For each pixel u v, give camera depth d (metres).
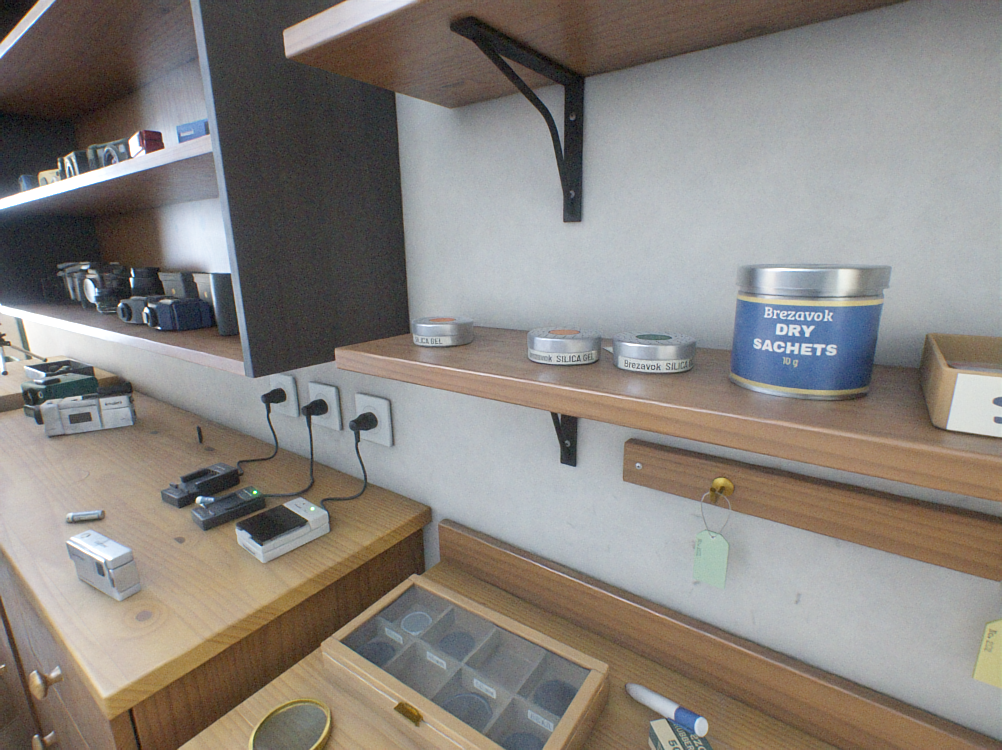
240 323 0.573
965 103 0.370
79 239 1.430
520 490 0.709
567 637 0.651
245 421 1.172
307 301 0.625
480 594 0.735
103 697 0.483
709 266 0.498
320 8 0.588
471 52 0.456
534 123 0.578
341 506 0.834
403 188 0.721
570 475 0.652
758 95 0.445
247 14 0.525
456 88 0.558
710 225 0.490
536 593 0.702
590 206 0.559
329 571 0.678
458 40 0.430
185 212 1.106
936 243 0.395
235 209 0.542
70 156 1.009
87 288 1.194
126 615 0.591
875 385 0.367
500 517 0.743
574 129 0.545
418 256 0.731
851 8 0.384
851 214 0.423
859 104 0.405
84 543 0.632
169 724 0.558
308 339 0.633
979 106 0.366
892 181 0.403
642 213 0.527
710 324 0.509
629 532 0.617
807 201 0.439
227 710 0.611
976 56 0.362
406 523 0.787
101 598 0.621
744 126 0.456
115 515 0.818
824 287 0.316
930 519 0.418
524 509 0.712
